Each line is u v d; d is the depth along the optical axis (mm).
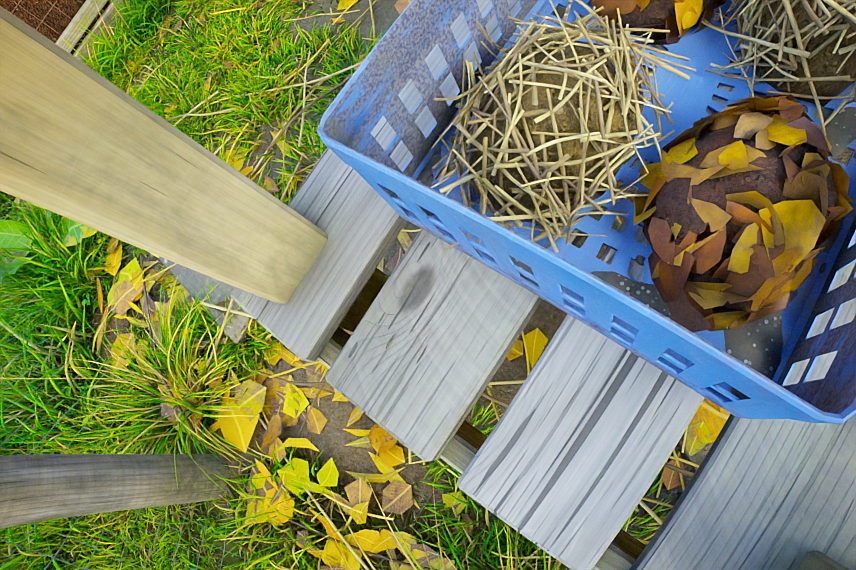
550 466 294
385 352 350
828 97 265
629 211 314
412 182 237
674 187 266
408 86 407
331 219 396
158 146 231
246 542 611
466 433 369
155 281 826
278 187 772
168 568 663
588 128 284
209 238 292
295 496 610
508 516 294
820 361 253
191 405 679
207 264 301
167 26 1046
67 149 192
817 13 249
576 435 293
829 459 238
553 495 288
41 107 174
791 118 245
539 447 299
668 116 303
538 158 285
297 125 800
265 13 918
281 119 818
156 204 248
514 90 290
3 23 151
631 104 292
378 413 340
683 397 277
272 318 391
